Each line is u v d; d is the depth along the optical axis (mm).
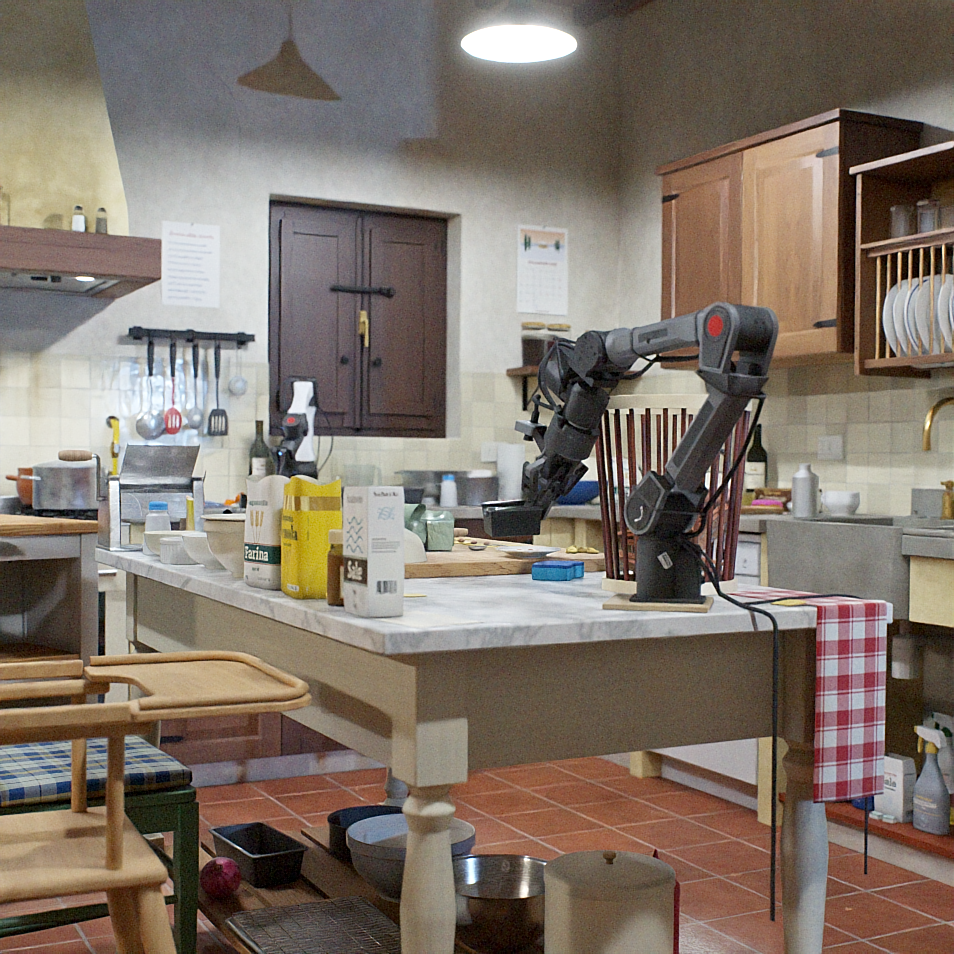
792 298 4254
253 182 4981
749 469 4769
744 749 4048
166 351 4841
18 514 4478
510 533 2054
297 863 2757
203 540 2402
